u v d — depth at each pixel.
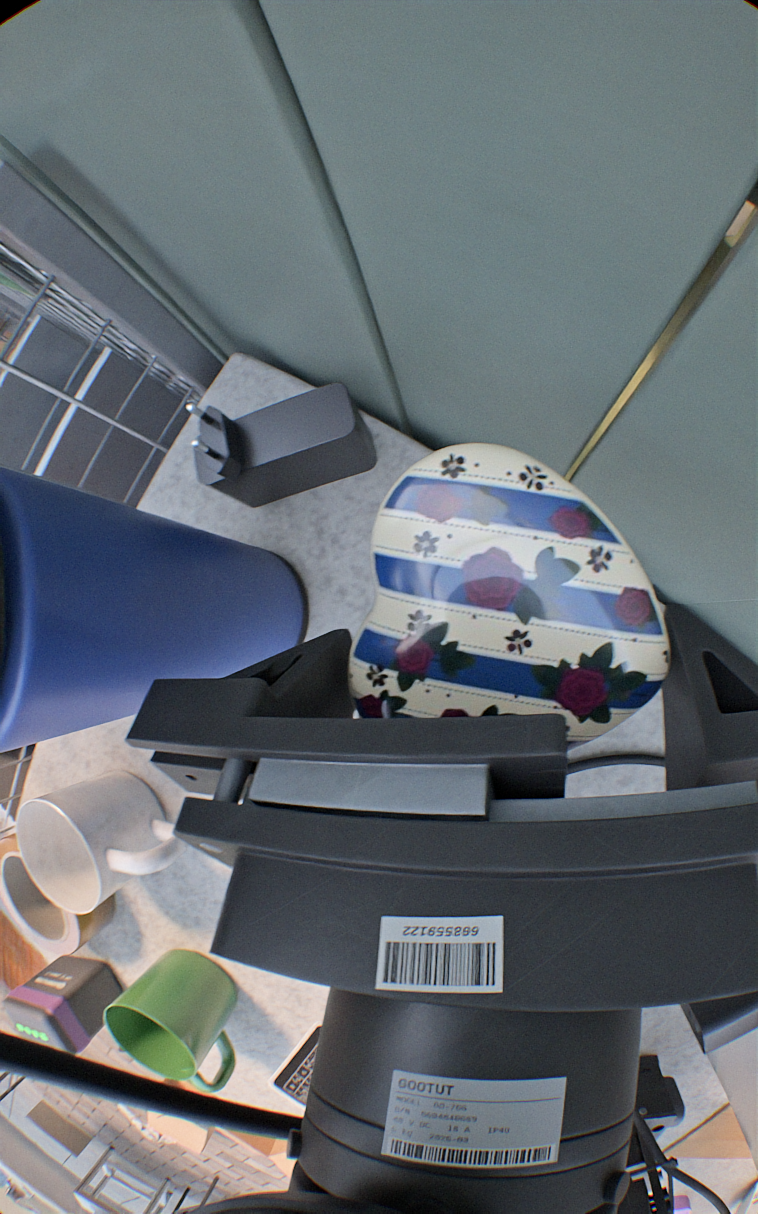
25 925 0.264
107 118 0.077
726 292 0.059
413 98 0.056
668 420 0.110
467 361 0.161
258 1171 1.190
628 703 0.103
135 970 0.299
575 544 0.097
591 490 0.192
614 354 0.105
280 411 0.214
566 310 0.101
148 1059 0.220
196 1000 0.241
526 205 0.073
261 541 0.275
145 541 0.129
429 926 0.055
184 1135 1.032
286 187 0.098
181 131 0.081
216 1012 0.247
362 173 0.086
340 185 0.094
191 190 0.114
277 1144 0.941
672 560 0.197
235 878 0.067
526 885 0.056
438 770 0.070
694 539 0.162
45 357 0.457
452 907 0.056
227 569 0.178
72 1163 1.502
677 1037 0.232
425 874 0.060
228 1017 0.261
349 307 0.160
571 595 0.098
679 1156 0.217
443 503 0.101
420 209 0.091
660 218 0.057
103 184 0.130
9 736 0.084
